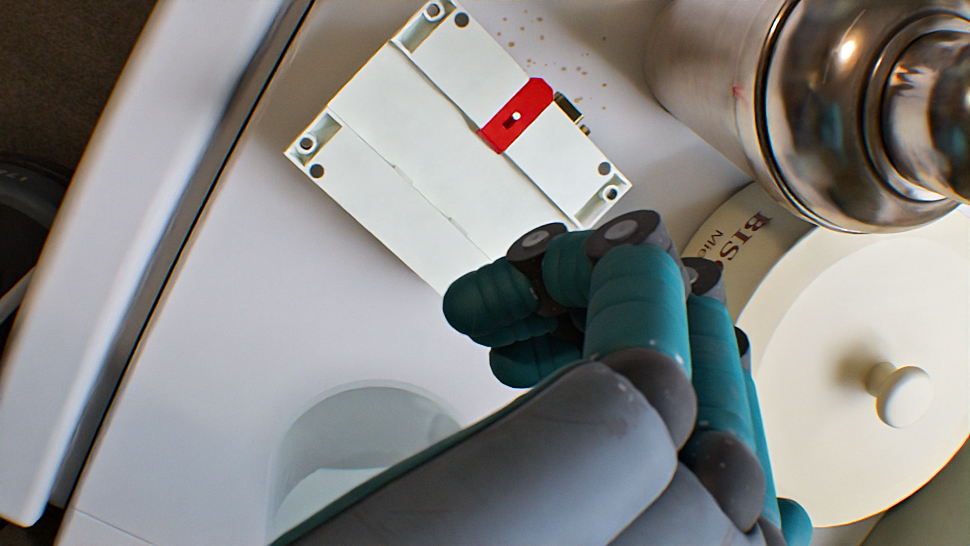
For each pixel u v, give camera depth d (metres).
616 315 0.110
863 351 0.346
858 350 0.346
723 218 0.386
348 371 0.397
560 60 0.364
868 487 0.375
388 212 0.332
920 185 0.210
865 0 0.208
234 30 0.341
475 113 0.325
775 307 0.334
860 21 0.207
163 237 0.378
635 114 0.378
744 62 0.239
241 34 0.343
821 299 0.334
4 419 0.381
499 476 0.089
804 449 0.359
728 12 0.268
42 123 1.108
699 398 0.117
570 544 0.089
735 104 0.247
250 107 0.365
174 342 0.379
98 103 1.114
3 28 1.053
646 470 0.092
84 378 0.383
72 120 1.114
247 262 0.372
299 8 0.354
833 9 0.212
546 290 0.145
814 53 0.214
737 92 0.244
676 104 0.328
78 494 0.397
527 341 0.178
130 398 0.384
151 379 0.383
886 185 0.219
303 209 0.368
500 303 0.147
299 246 0.373
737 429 0.113
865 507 0.382
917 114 0.192
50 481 0.401
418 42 0.319
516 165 0.340
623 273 0.119
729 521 0.102
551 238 0.145
